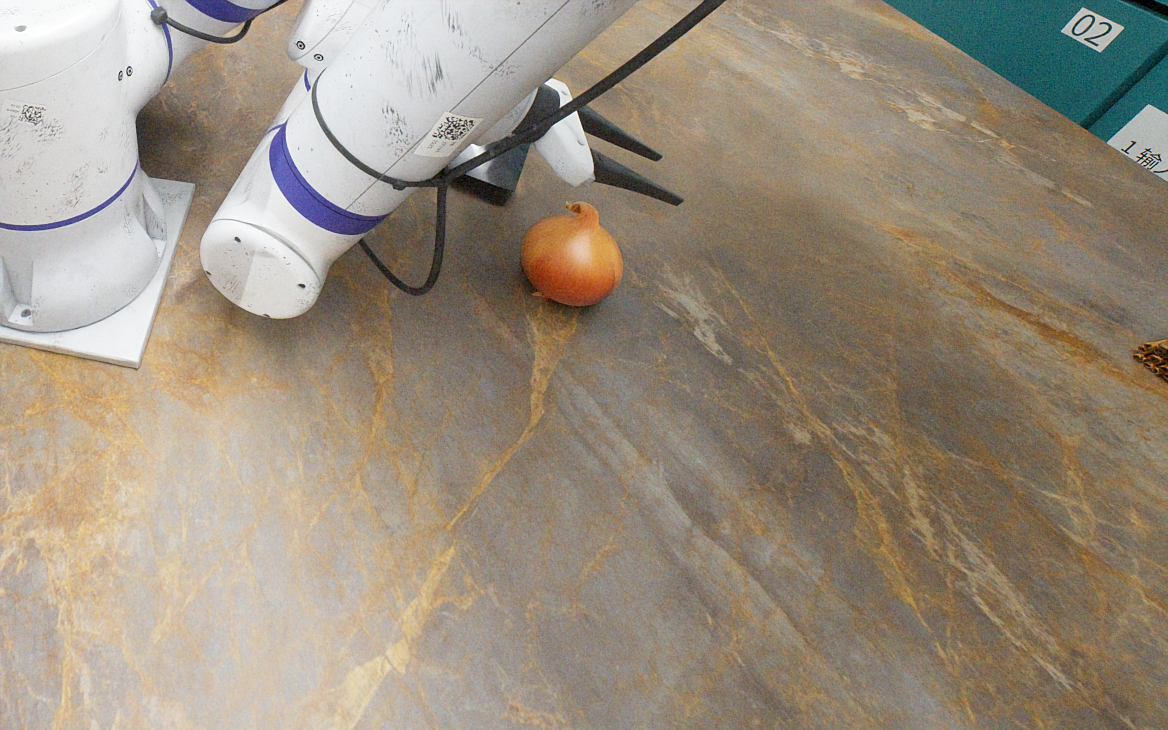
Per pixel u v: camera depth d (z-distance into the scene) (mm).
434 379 493
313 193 394
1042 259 587
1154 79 782
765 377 492
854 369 497
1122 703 336
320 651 357
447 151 346
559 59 295
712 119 772
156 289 554
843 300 551
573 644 359
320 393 484
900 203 649
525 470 437
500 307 548
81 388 489
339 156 370
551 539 402
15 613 373
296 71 872
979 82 835
